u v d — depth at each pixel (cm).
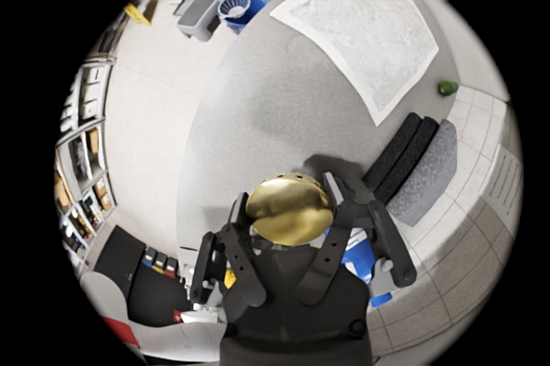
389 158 26.0
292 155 26.0
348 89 20.2
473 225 11.2
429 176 16.5
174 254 204.2
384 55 15.6
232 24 43.9
